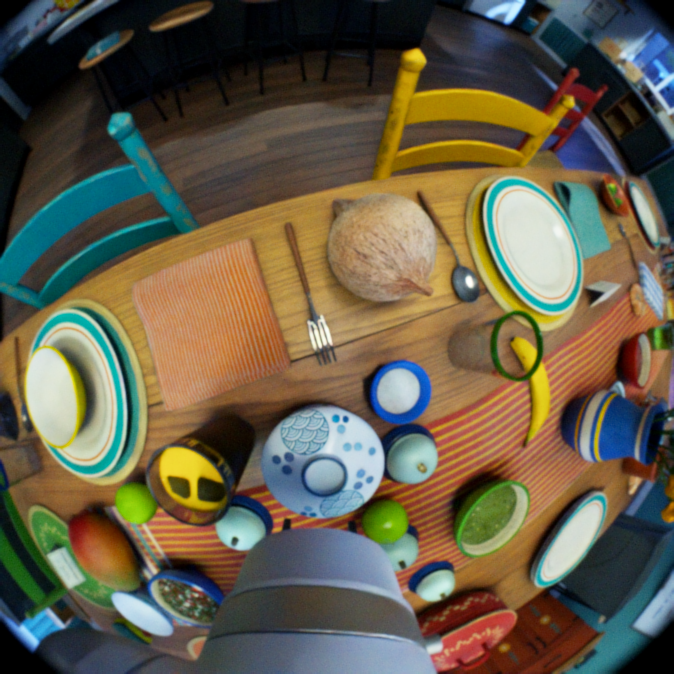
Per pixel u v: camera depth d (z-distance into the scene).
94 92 1.112
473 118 0.371
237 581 0.075
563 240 0.380
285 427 0.231
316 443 0.225
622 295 0.417
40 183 0.988
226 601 0.055
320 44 1.256
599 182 0.462
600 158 1.595
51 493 0.242
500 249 0.350
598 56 1.071
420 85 1.347
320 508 0.220
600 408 0.272
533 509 0.331
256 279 0.317
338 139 1.208
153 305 0.288
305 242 0.344
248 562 0.086
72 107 1.075
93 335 0.275
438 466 0.325
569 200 0.417
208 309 0.311
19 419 0.250
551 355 0.365
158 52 0.850
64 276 0.336
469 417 0.337
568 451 0.351
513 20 1.754
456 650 0.185
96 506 0.259
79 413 0.226
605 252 0.423
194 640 0.225
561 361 0.366
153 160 0.253
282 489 0.220
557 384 0.361
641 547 0.336
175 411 0.301
